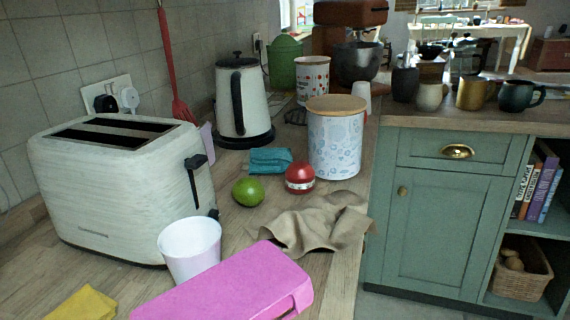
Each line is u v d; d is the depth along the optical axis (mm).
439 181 1156
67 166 461
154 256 484
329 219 584
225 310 337
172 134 488
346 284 462
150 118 560
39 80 612
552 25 5009
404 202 1233
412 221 1267
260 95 866
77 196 480
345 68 1215
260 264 391
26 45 585
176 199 471
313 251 524
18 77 577
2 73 553
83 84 700
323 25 1349
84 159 444
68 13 654
